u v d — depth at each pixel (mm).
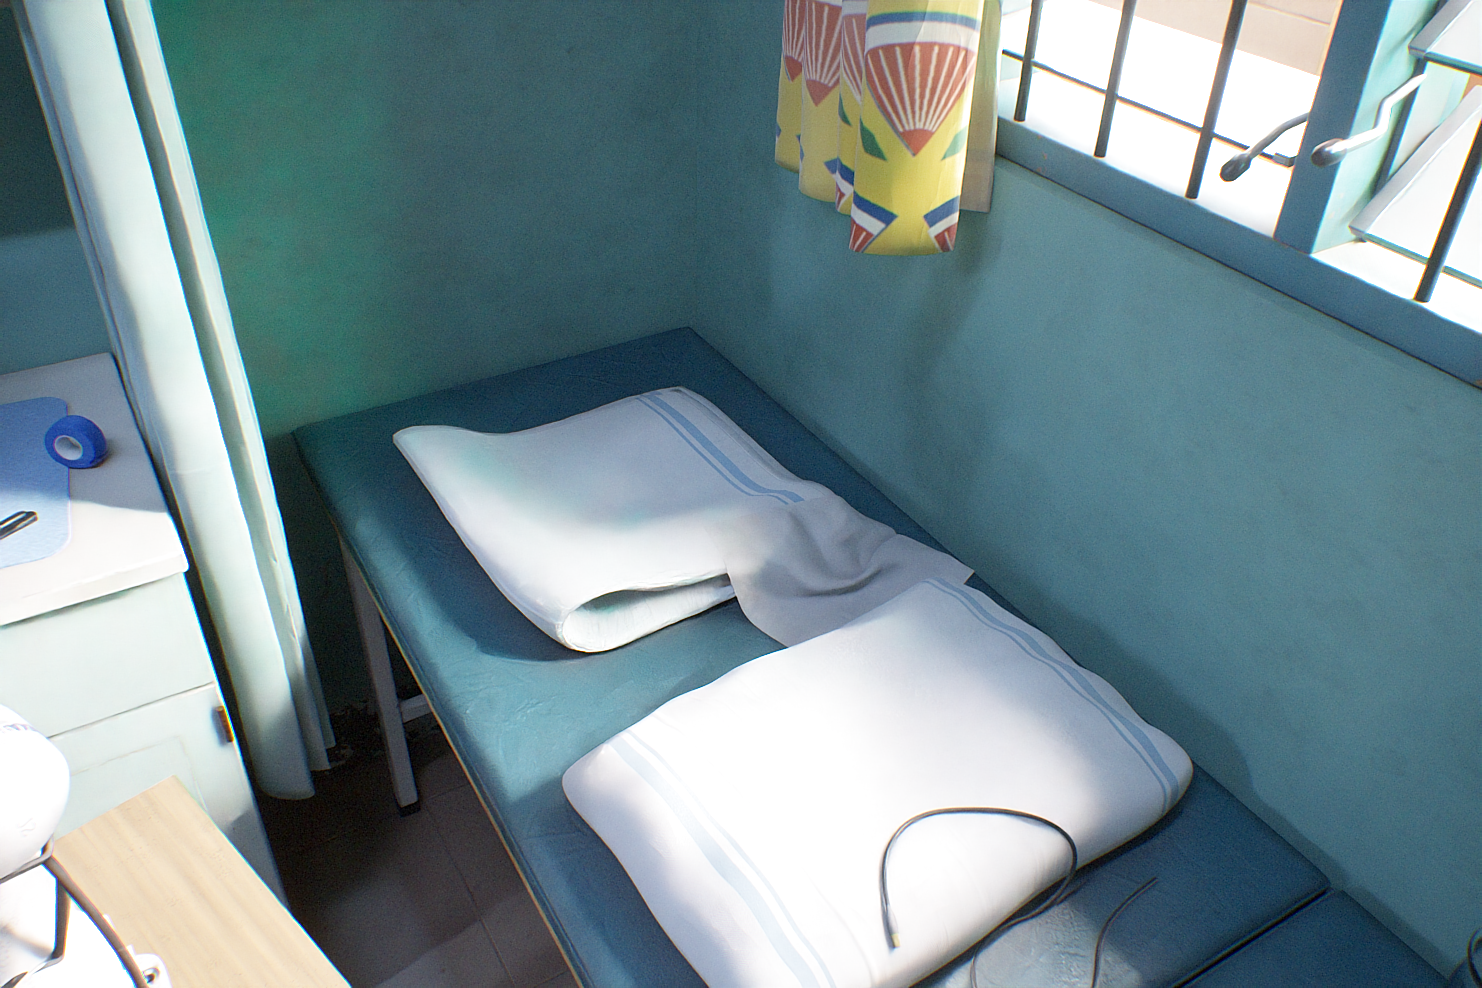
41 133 1357
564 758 1189
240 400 1279
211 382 1217
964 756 1079
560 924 1052
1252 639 1142
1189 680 1231
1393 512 975
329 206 1566
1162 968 1017
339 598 1889
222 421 1244
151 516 1242
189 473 1213
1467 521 923
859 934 939
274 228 1544
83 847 1127
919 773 1060
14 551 1187
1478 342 896
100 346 1508
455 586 1396
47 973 882
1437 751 1003
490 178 1661
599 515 1455
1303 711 1114
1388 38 903
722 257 1834
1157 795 1087
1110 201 1165
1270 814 1187
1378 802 1070
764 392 1761
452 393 1735
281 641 1426
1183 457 1151
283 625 1411
